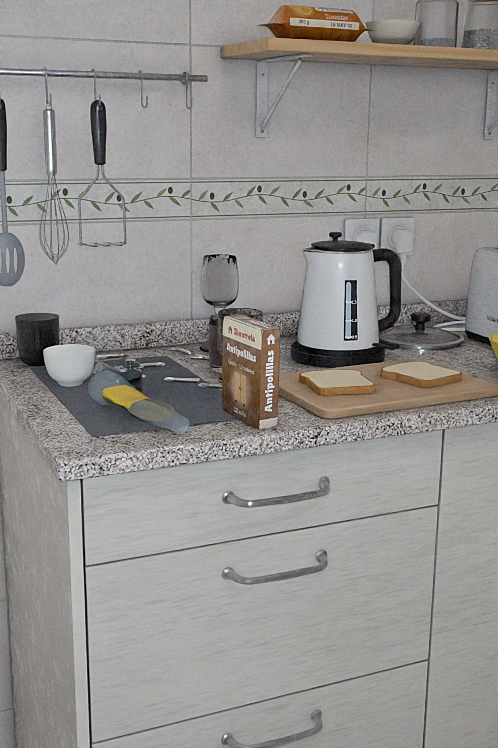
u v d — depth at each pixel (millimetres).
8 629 1952
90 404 1508
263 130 1920
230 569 1448
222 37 1848
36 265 1803
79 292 1849
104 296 1871
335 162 2009
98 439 1348
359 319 1763
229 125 1894
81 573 1352
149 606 1410
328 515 1503
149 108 1821
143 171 1845
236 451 1363
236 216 1945
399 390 1560
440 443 1561
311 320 1780
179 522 1398
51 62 1729
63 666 1456
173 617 1431
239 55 1778
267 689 1534
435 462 1566
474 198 2173
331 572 1532
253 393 1399
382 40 1813
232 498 1407
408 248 2080
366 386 1535
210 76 1856
